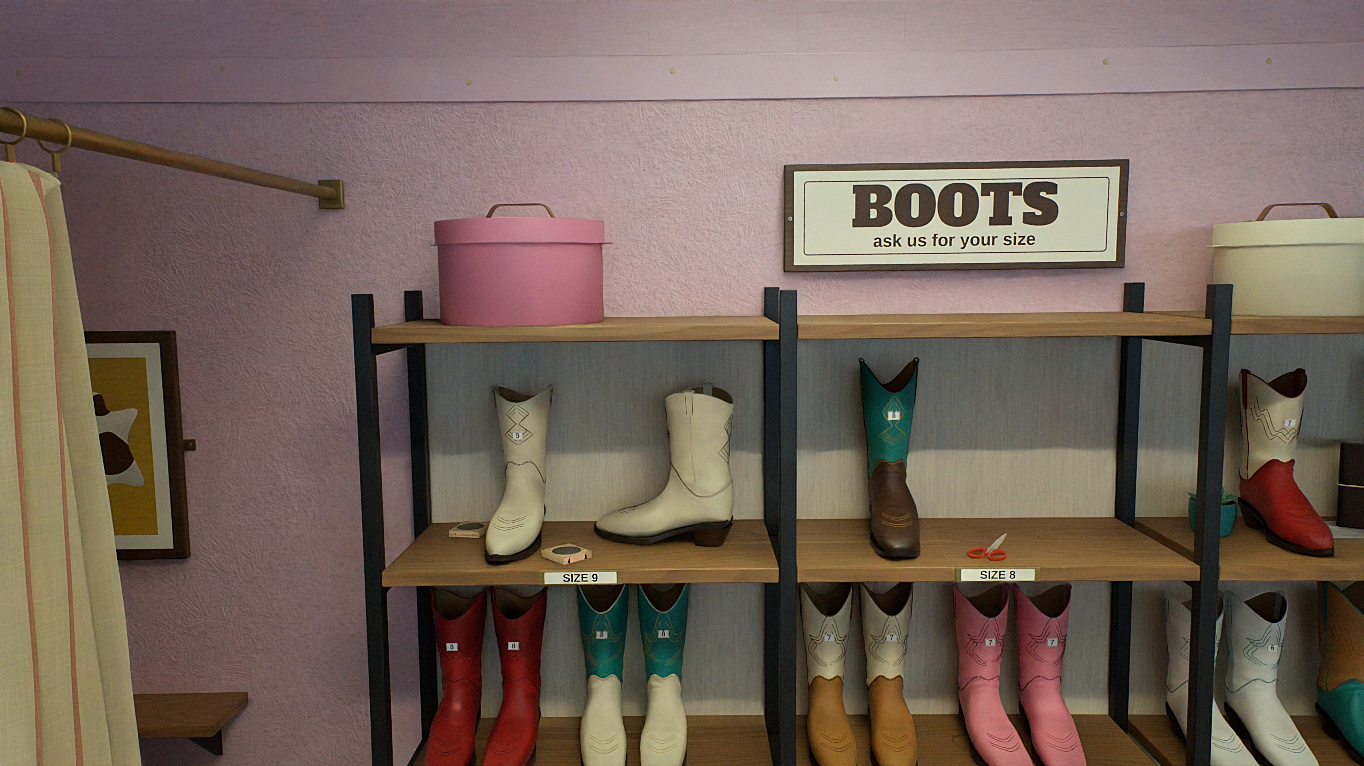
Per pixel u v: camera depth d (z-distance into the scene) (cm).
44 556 100.9
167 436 203.5
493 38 196.3
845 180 196.2
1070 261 197.9
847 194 196.5
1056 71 196.3
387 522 207.8
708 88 196.9
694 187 199.7
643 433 204.7
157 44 196.5
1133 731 206.2
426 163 199.4
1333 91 197.2
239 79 197.1
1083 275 201.4
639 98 197.2
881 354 202.6
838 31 195.8
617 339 168.0
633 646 209.9
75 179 200.0
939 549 183.0
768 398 200.8
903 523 180.8
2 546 93.4
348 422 205.4
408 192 200.0
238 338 203.5
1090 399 203.5
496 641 209.9
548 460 205.4
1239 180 199.2
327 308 202.8
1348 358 202.4
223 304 202.7
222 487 207.1
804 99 197.7
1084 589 208.1
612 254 201.3
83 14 195.9
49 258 99.4
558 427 204.6
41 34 196.4
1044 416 204.0
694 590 208.5
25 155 199.5
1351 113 197.7
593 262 177.8
